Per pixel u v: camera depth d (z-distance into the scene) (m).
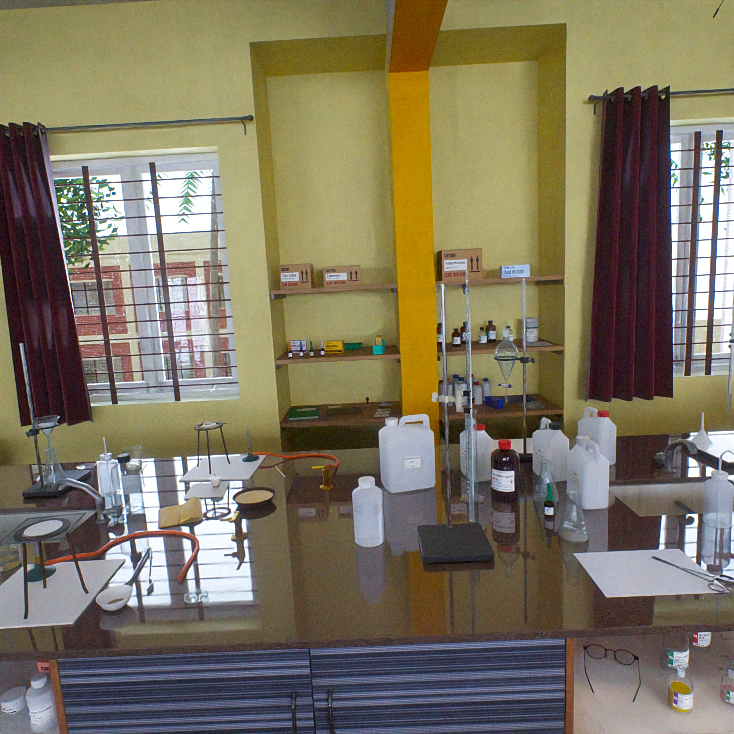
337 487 2.042
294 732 1.175
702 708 1.274
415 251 3.456
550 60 3.542
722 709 1.268
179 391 3.642
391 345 4.099
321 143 3.881
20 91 3.325
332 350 3.822
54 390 3.479
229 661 1.185
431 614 1.232
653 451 2.261
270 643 1.164
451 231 3.971
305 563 1.490
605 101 3.205
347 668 1.186
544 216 3.815
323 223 3.969
